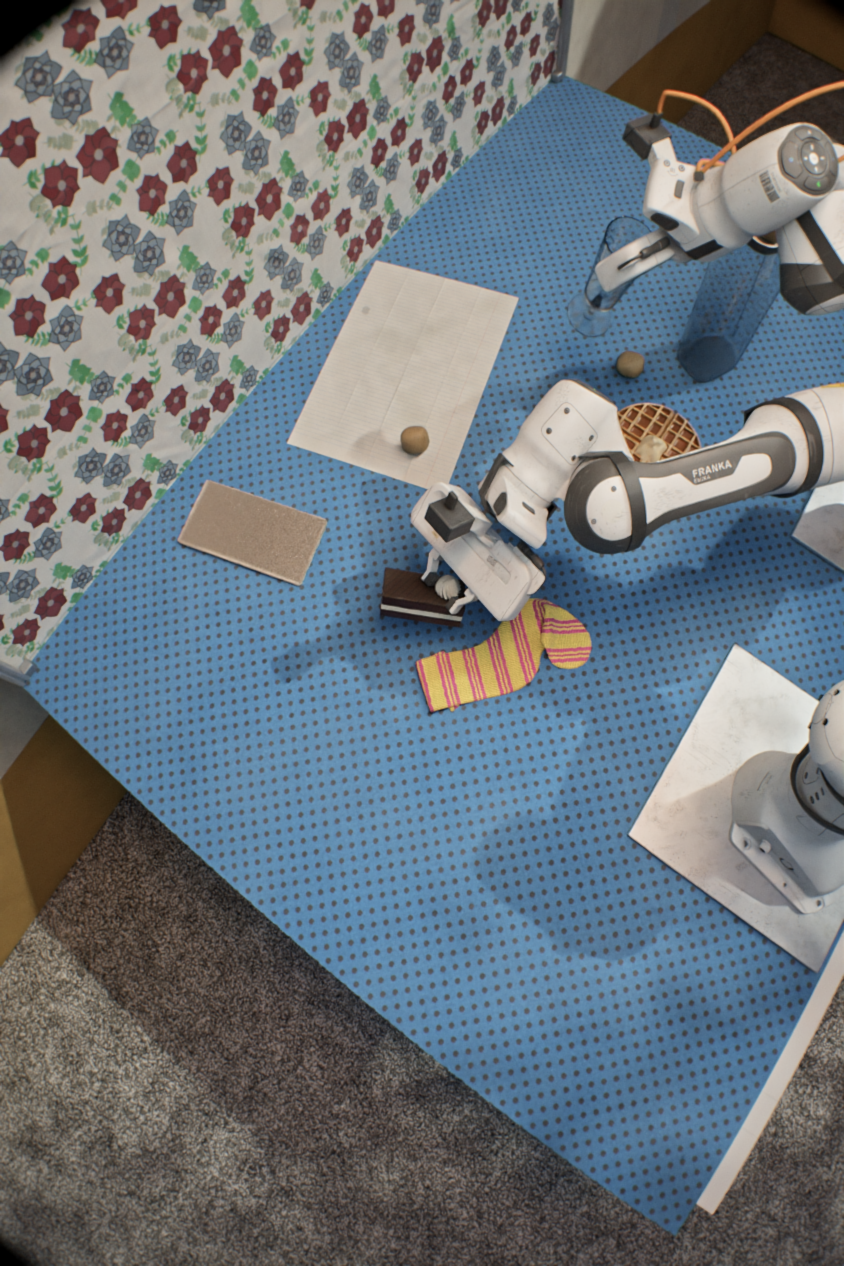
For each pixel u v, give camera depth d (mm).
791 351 1108
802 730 912
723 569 994
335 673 964
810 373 1095
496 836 893
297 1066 1576
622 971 840
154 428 957
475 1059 815
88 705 960
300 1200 1483
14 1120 1531
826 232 606
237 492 1043
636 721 932
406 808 907
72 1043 1593
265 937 1666
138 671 973
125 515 1003
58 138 582
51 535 888
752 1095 789
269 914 872
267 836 901
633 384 1092
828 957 834
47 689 968
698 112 2512
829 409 662
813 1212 1427
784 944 832
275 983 1634
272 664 970
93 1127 1532
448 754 926
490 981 841
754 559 998
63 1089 1559
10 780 1297
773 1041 807
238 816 909
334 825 903
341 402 1096
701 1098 791
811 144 535
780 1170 1465
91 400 824
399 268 1178
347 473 1058
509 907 867
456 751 927
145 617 997
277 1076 1570
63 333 730
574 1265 1423
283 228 949
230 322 970
